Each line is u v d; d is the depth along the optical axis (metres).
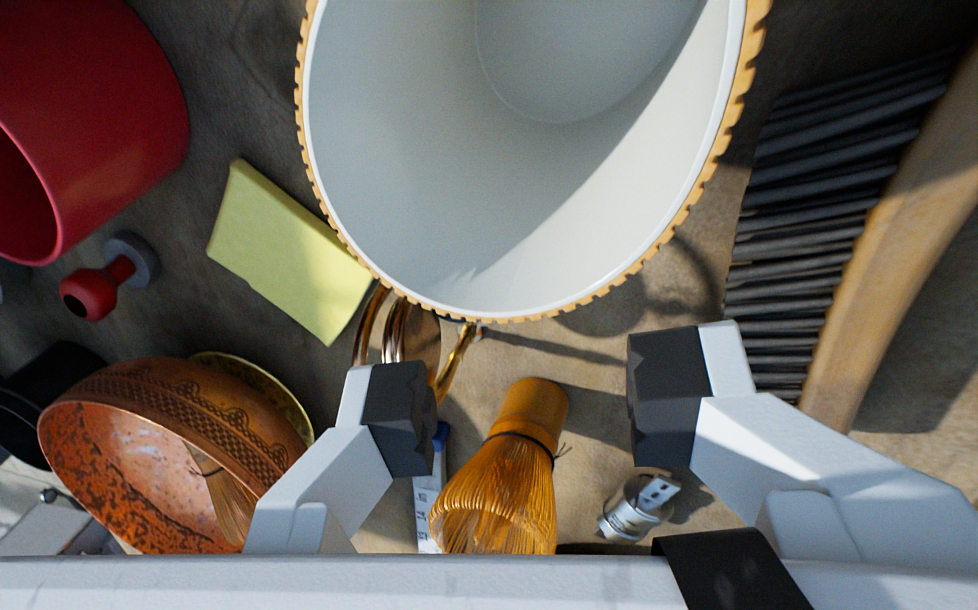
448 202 0.213
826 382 0.248
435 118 0.219
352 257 0.316
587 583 0.071
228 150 0.316
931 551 0.071
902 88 0.199
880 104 0.197
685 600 0.065
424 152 0.214
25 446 0.521
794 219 0.216
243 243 0.339
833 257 0.221
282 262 0.337
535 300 0.181
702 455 0.098
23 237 0.302
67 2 0.272
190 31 0.283
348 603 0.079
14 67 0.245
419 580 0.078
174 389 0.353
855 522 0.074
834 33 0.210
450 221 0.210
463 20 0.224
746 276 0.231
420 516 0.448
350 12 0.160
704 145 0.136
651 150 0.182
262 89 0.286
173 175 0.342
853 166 0.211
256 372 0.428
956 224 0.208
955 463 0.286
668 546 0.070
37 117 0.246
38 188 0.320
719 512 0.350
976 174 0.200
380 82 0.191
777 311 0.237
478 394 0.361
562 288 0.177
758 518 0.081
